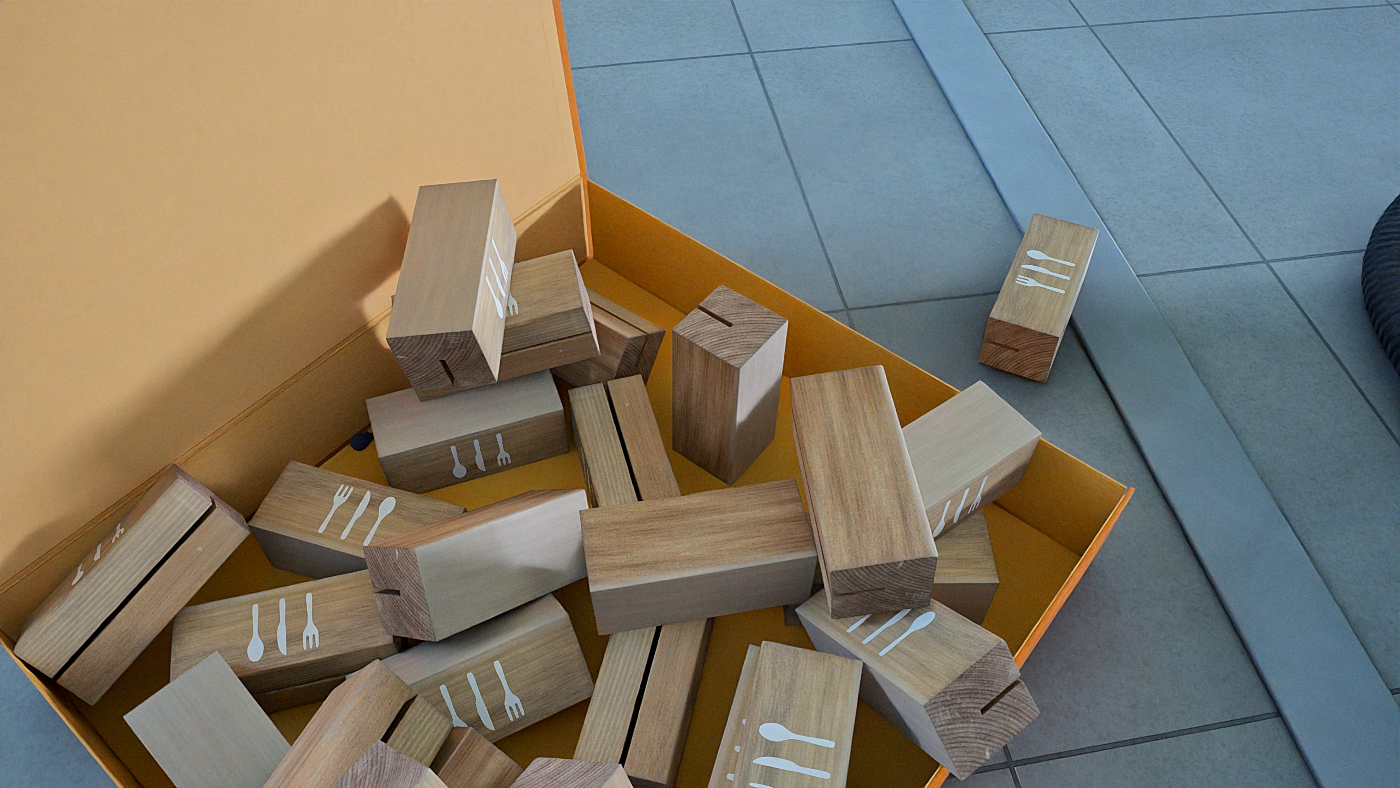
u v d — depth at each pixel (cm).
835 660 42.4
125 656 46.1
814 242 71.4
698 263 62.1
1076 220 72.4
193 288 46.8
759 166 76.6
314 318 53.0
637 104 81.3
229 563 54.5
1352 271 70.3
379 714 39.7
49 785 47.4
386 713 39.9
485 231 51.0
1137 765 48.6
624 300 67.1
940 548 50.7
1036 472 53.7
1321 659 51.6
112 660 45.9
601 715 45.2
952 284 69.0
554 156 61.7
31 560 46.3
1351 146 79.2
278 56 44.9
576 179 64.4
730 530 46.3
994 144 77.8
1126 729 49.7
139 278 44.5
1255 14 91.2
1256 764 48.7
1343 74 85.5
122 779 42.6
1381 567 55.5
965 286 68.9
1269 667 51.3
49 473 45.2
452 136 54.8
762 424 57.1
